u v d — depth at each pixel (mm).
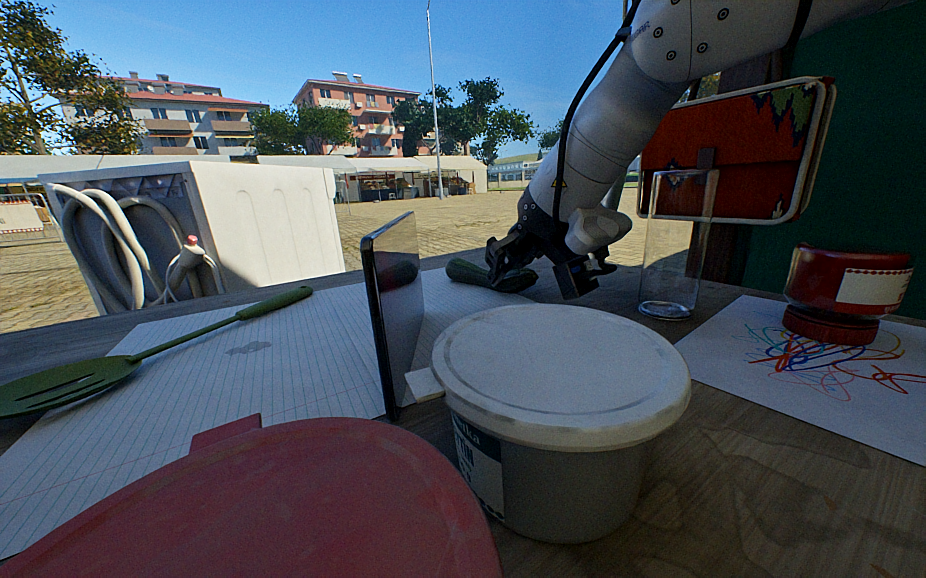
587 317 201
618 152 277
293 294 484
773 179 437
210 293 1012
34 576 77
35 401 263
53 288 3296
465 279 516
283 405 253
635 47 221
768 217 455
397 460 103
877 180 483
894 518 149
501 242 378
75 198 947
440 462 100
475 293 485
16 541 161
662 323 356
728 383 249
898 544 139
